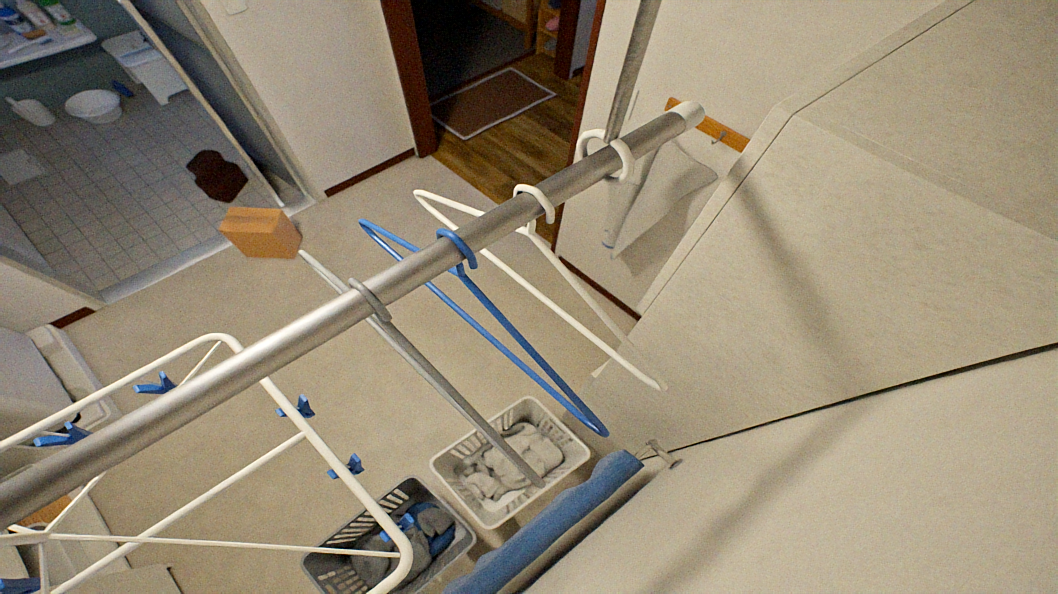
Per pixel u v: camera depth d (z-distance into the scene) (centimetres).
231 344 55.1
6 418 165.4
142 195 263.2
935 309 44.6
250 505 186.2
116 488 189.2
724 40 104.4
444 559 164.7
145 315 226.7
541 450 188.9
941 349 47.2
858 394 60.1
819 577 34.4
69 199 261.3
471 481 184.3
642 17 29.8
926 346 48.1
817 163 42.7
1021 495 28.5
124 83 307.9
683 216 153.6
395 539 45.3
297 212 257.8
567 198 41.4
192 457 194.9
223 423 201.7
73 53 282.3
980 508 29.7
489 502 187.0
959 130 40.2
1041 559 24.2
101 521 178.0
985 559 26.2
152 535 45.6
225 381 31.9
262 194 264.0
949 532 29.7
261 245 230.7
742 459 74.7
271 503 186.5
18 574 140.1
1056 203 36.3
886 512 35.7
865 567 32.0
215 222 254.4
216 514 184.6
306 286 235.0
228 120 244.4
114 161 275.5
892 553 31.4
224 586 173.2
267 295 232.4
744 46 102.3
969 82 43.2
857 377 58.1
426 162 276.4
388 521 46.1
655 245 175.5
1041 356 40.9
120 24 284.7
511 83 311.0
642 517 86.8
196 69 209.9
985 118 40.9
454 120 293.3
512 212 39.0
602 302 231.6
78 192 263.8
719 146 124.7
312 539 180.5
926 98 42.2
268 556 177.7
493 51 328.5
